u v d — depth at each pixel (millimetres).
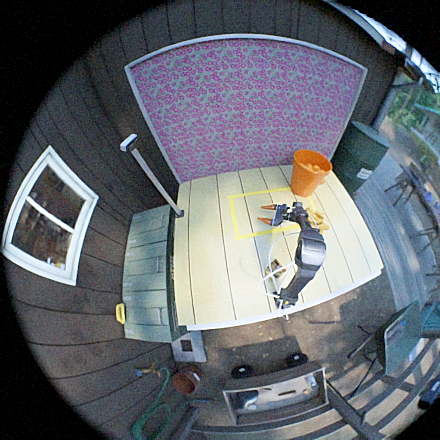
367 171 1135
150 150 1088
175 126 602
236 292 676
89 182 539
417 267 1414
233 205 906
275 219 700
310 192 873
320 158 774
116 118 611
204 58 290
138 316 704
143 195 1289
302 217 539
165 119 538
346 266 714
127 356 543
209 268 730
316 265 369
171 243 1064
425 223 1838
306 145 911
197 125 642
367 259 725
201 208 903
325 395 589
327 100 552
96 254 601
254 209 890
